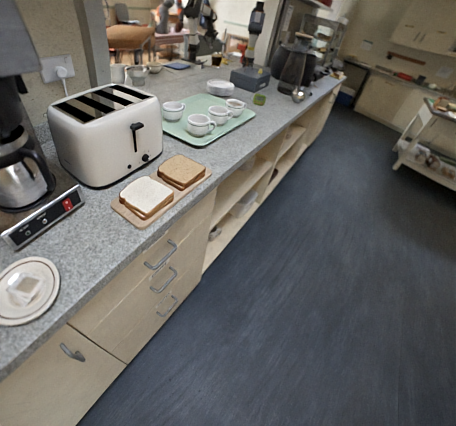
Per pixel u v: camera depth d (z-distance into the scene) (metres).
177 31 3.828
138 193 0.575
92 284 0.437
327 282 1.566
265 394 1.052
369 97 4.106
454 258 1.925
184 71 1.443
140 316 0.804
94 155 0.529
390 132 4.004
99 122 0.497
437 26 3.108
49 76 0.625
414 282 1.661
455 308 1.541
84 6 0.569
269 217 1.905
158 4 5.105
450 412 1.081
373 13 3.592
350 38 3.990
